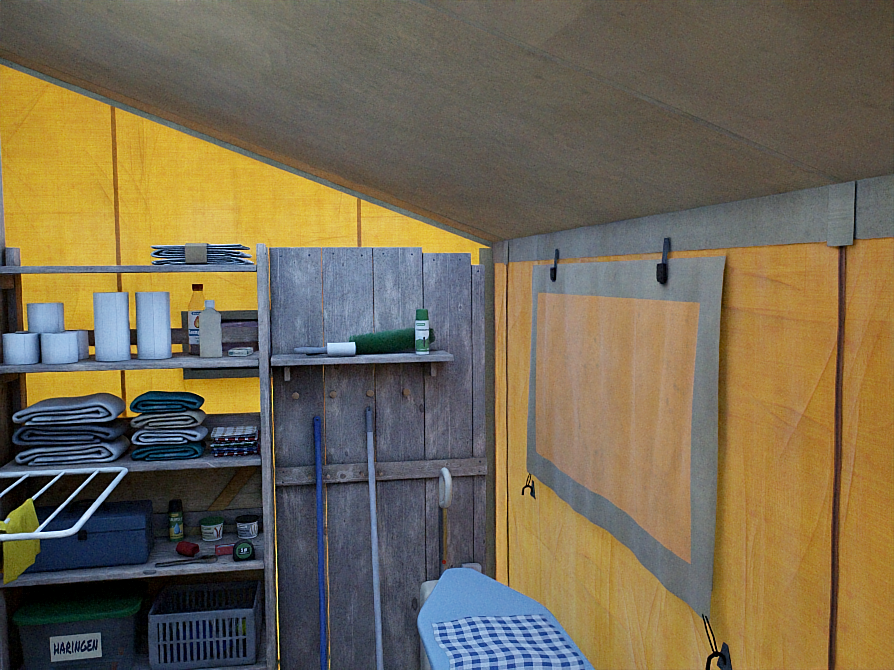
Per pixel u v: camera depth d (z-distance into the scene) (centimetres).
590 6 91.7
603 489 213.9
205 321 283.0
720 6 81.8
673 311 172.4
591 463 219.9
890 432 112.6
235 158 311.1
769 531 142.1
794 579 134.8
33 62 277.6
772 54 88.4
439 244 328.0
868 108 93.6
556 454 251.4
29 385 303.4
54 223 301.1
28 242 300.0
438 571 329.4
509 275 307.4
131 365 268.6
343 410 317.7
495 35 110.5
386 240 323.9
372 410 319.8
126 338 277.6
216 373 315.3
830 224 123.4
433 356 302.3
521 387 294.2
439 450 325.9
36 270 261.2
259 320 275.2
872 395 116.1
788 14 78.8
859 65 84.2
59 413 271.3
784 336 136.2
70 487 303.6
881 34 76.7
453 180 221.1
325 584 321.1
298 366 313.3
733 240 151.1
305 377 314.1
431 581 310.7
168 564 278.5
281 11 127.6
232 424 311.4
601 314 213.5
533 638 211.5
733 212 150.9
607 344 207.3
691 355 165.5
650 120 122.2
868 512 117.5
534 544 282.7
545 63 114.4
